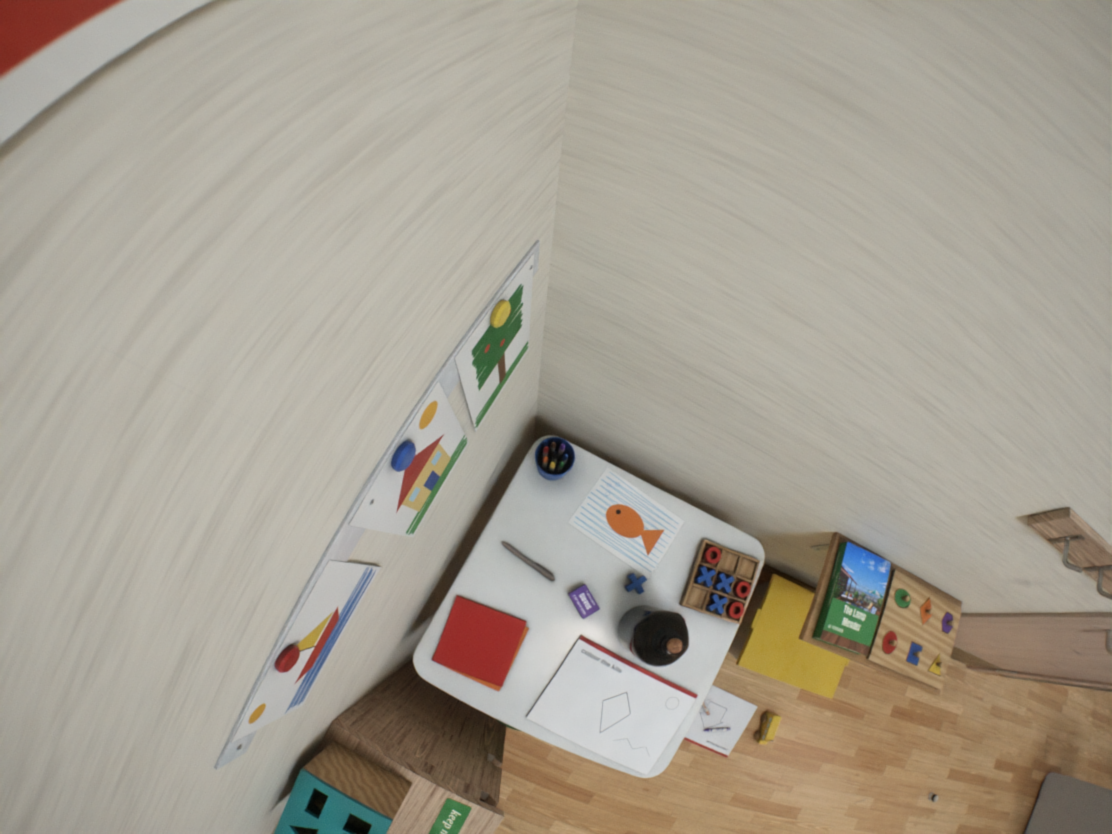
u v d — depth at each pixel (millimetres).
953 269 234
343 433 263
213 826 234
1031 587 478
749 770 1039
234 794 265
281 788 401
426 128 183
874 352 357
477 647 750
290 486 226
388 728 610
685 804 993
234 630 211
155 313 101
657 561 842
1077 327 183
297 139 120
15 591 67
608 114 298
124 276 84
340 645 432
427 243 248
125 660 121
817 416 495
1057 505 316
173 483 135
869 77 169
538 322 617
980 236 199
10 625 66
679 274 426
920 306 282
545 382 846
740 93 230
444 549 774
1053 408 245
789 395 494
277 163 119
